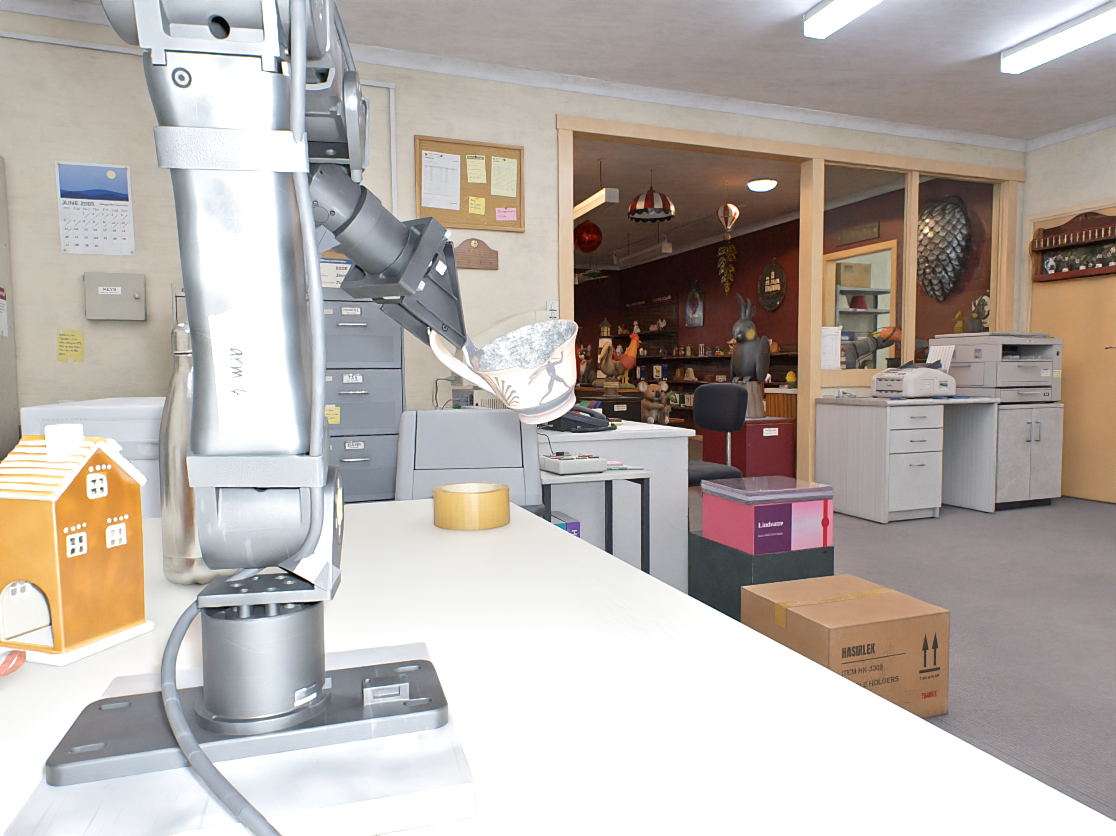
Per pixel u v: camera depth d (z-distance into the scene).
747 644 0.565
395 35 3.793
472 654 0.549
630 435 2.750
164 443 0.724
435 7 3.505
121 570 0.585
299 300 0.380
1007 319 5.736
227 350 0.369
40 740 0.428
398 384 3.488
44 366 3.524
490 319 4.285
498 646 0.565
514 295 4.329
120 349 3.631
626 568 0.784
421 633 0.594
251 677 0.379
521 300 4.346
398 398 3.492
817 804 0.358
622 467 2.463
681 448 2.842
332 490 0.407
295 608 0.405
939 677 2.054
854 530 4.418
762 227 8.714
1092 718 2.046
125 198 3.600
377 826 0.334
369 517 1.070
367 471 3.459
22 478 0.548
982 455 4.939
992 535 4.266
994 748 1.886
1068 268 5.439
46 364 3.526
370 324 3.428
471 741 0.421
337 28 0.629
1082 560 3.707
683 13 3.582
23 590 0.725
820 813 0.351
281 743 0.377
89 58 3.522
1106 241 5.192
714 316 9.708
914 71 4.312
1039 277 5.568
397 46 3.920
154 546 0.903
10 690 0.496
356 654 0.507
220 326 0.365
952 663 2.425
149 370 3.680
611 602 0.670
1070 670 2.367
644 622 0.616
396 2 3.457
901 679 2.009
